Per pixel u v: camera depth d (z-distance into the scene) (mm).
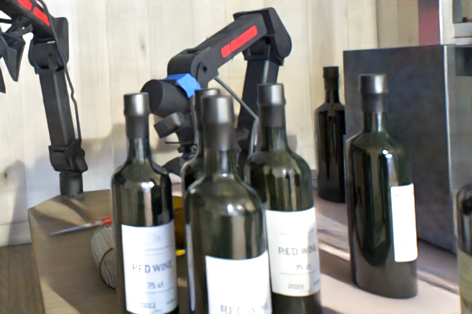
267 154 532
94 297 622
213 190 414
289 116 2816
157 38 2675
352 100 861
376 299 587
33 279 2122
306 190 513
